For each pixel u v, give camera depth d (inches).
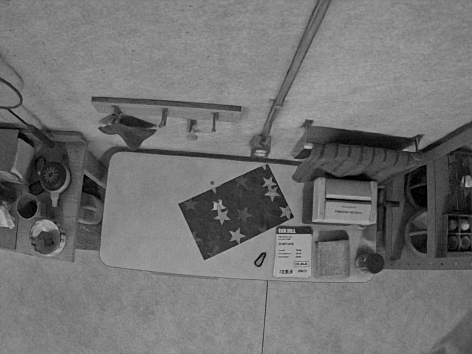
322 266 58.19
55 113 46.94
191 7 24.83
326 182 50.75
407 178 60.15
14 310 80.33
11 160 49.44
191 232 58.60
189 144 57.72
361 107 39.26
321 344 83.74
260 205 60.09
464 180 41.47
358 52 28.67
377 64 30.07
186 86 37.82
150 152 63.70
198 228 58.79
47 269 83.24
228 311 84.26
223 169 60.92
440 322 86.07
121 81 37.17
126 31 28.03
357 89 35.21
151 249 57.72
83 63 33.34
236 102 41.05
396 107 38.10
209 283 85.32
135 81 37.10
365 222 50.32
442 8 21.14
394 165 45.61
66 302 82.00
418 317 86.13
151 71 34.85
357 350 83.78
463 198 46.05
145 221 58.53
